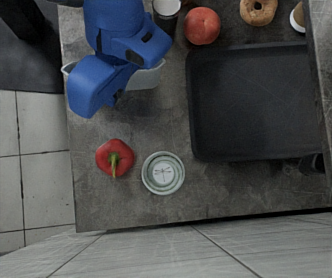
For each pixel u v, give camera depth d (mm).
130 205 1039
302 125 1069
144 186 1045
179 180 1033
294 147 1059
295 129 1067
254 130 1065
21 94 1958
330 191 1054
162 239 792
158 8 976
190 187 1047
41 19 1934
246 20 1083
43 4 1996
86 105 715
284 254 491
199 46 1090
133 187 1045
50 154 1928
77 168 1047
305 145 1062
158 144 1058
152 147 1057
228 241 660
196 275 417
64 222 1894
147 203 1041
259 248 555
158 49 683
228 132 1063
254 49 1076
